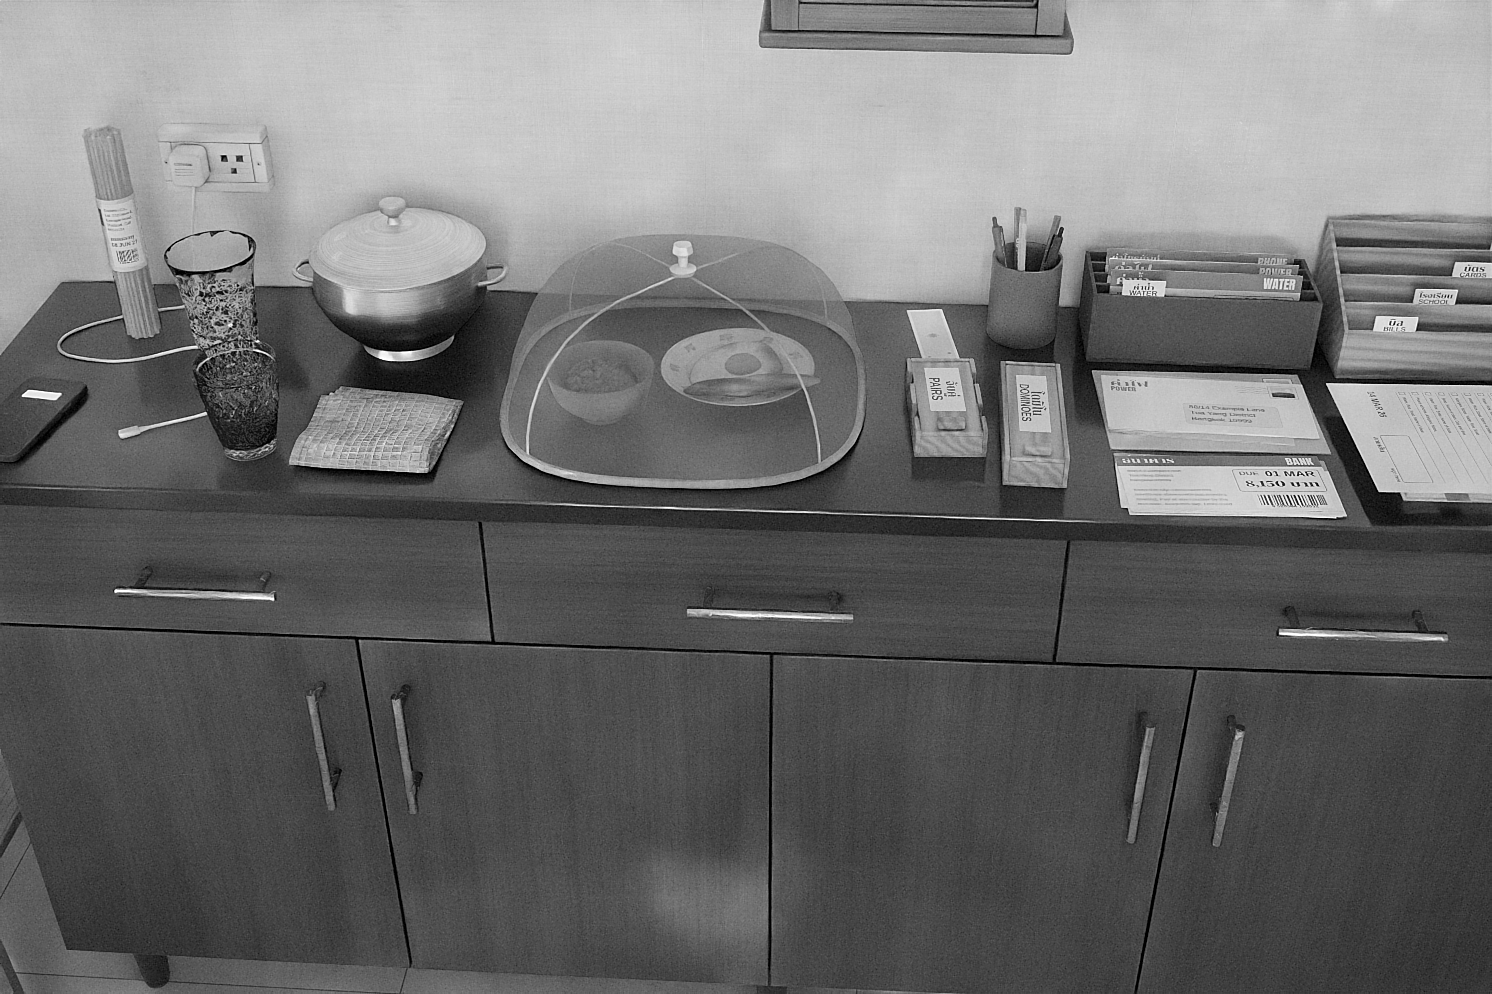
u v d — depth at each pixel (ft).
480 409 6.163
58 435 6.024
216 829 6.676
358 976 7.572
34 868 8.092
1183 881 6.532
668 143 6.540
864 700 6.124
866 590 5.855
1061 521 5.607
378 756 6.410
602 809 6.493
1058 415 5.915
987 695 6.079
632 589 5.909
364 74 6.455
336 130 6.586
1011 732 6.168
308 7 6.322
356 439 5.864
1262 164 6.448
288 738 6.386
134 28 6.402
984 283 6.789
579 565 5.866
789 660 6.042
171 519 5.858
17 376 6.362
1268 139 6.393
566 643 6.058
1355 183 6.467
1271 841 6.392
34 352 6.511
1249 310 6.278
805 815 6.450
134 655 6.206
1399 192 6.477
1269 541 5.603
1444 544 5.571
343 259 6.196
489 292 6.903
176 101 6.555
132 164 6.711
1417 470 5.712
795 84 6.383
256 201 6.770
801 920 6.765
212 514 5.836
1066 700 6.072
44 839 6.767
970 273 6.769
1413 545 5.580
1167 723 6.104
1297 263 6.530
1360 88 6.263
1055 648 5.995
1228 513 5.609
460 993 7.497
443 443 5.961
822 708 6.155
